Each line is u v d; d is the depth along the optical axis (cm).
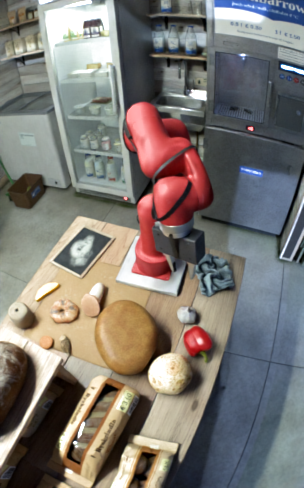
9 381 47.4
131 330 72.0
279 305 168.5
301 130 138.9
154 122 59.1
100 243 106.5
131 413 63.9
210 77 140.4
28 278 199.0
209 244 210.0
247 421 118.7
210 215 213.5
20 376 50.3
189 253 61.4
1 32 200.9
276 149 152.8
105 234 109.0
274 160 158.7
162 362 65.1
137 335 71.1
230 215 205.3
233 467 99.6
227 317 82.0
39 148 238.8
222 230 218.9
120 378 71.5
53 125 219.5
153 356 75.6
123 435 59.4
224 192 193.3
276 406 121.3
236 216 203.5
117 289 92.5
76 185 250.4
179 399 65.8
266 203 183.8
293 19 91.1
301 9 83.4
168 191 53.8
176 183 54.3
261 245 205.1
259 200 184.8
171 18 166.0
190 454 109.8
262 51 115.7
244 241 209.3
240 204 194.4
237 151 166.5
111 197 248.9
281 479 85.6
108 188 238.2
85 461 48.2
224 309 84.1
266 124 146.5
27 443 56.4
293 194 168.5
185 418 61.7
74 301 90.1
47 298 91.3
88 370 73.5
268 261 194.0
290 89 124.4
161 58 197.1
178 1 151.9
